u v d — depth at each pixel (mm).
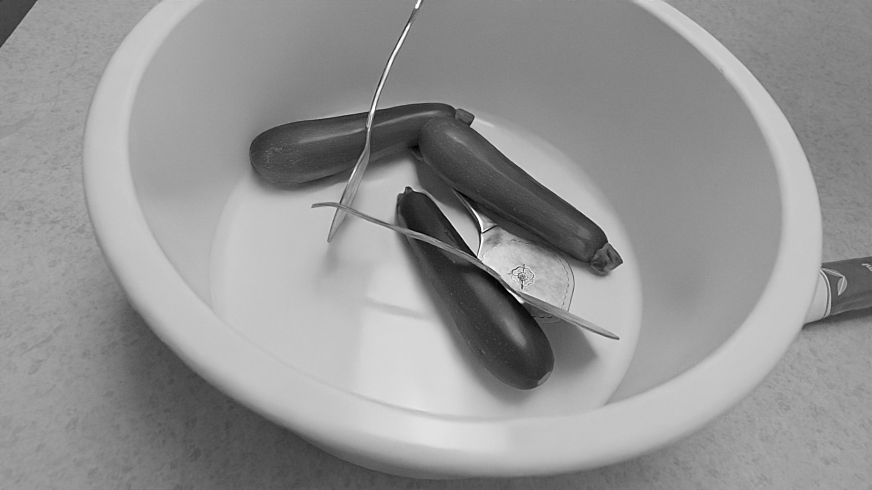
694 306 336
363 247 433
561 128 497
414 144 475
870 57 670
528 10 439
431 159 438
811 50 669
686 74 379
